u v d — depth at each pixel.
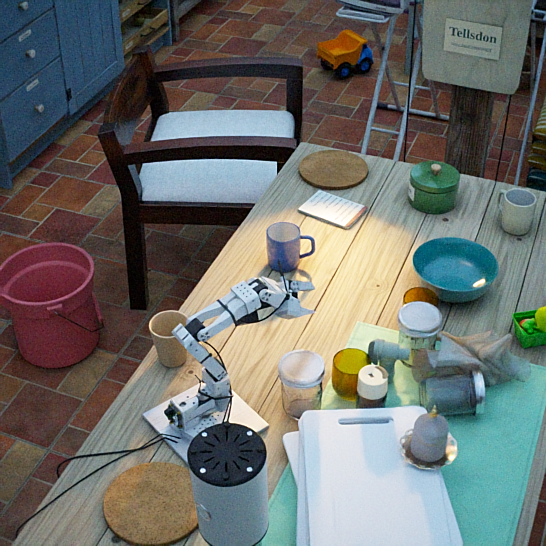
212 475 1.286
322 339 2.002
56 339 2.928
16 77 3.682
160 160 2.857
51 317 2.856
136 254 3.091
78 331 2.961
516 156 4.046
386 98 4.474
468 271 2.154
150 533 1.589
